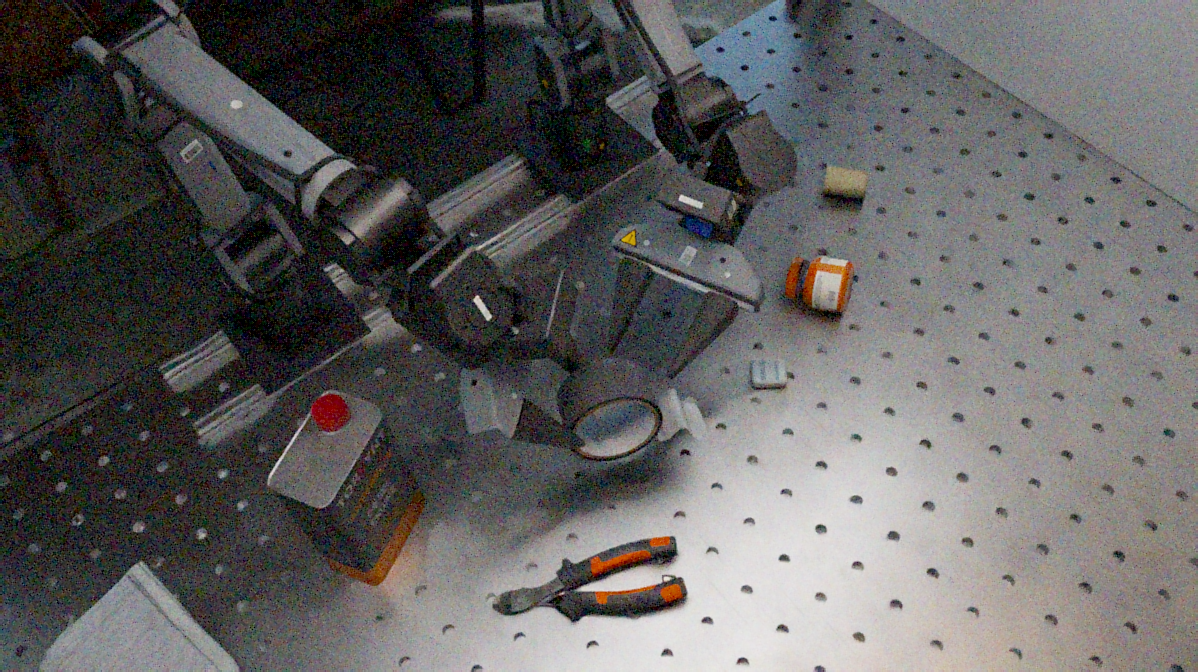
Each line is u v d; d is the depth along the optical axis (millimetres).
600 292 1219
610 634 985
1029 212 1240
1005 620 964
